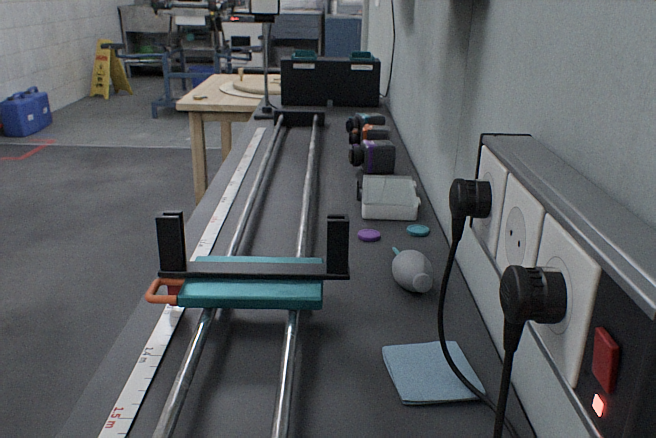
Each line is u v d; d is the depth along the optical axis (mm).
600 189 439
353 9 7839
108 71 6328
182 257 706
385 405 585
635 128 392
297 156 1414
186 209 3378
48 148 4509
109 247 2882
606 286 316
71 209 3342
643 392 274
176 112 5833
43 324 2236
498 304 691
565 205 386
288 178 1254
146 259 2766
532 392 574
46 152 4406
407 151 1509
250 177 1255
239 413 570
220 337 690
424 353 655
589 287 329
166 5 5146
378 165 1280
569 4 505
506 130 673
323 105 1992
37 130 4965
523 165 470
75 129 5087
